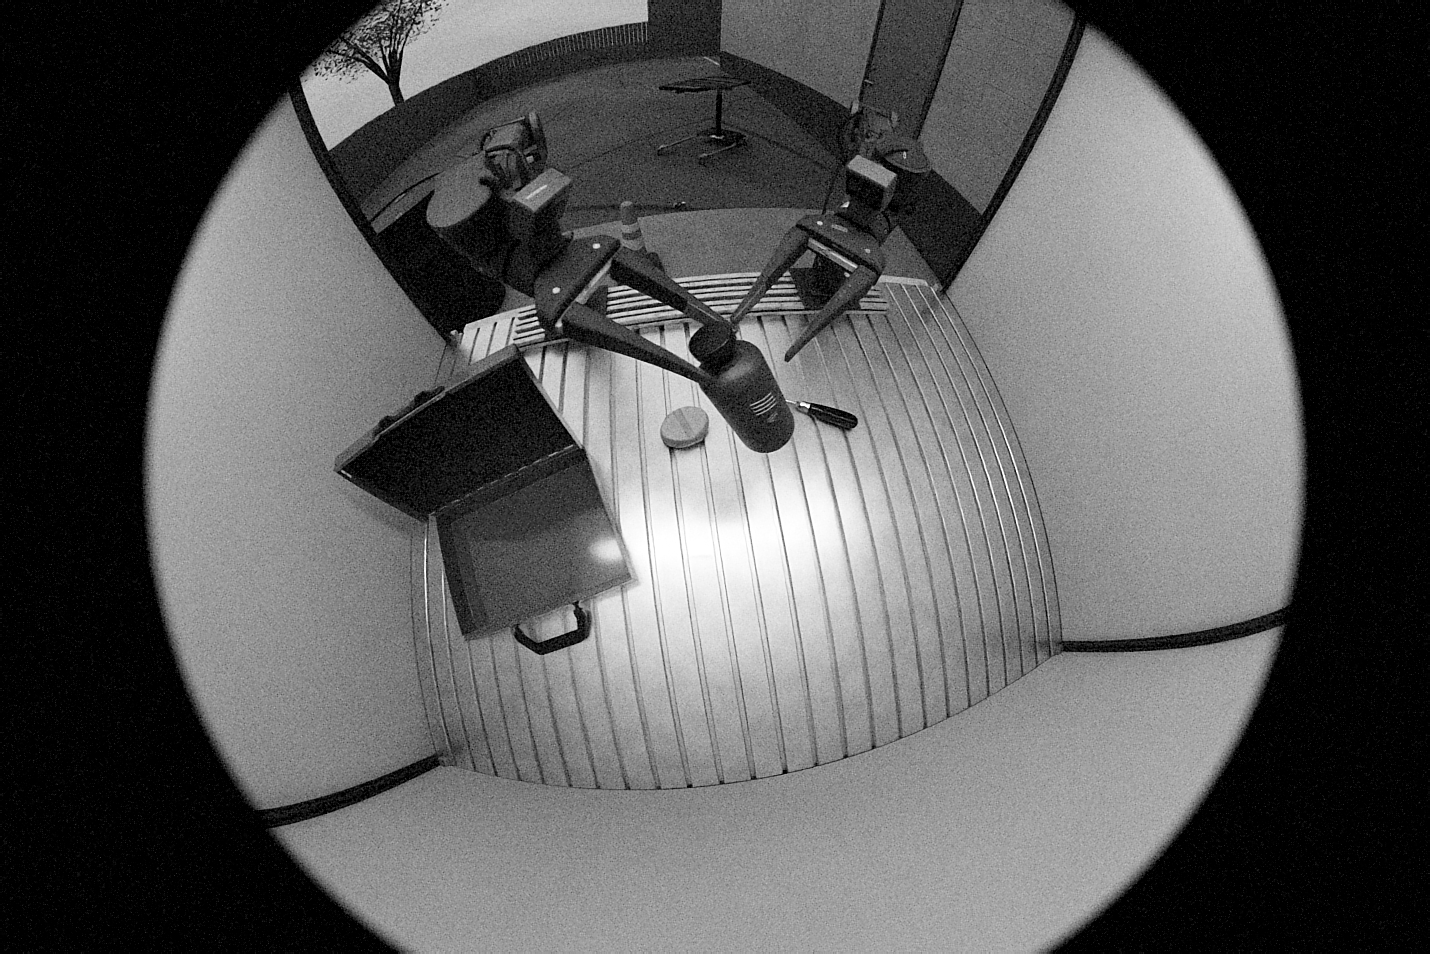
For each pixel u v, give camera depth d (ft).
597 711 1.531
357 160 7.393
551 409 1.472
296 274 0.638
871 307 2.380
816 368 2.255
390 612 1.408
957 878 0.371
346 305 1.115
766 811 1.104
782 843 0.846
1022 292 1.778
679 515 1.946
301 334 0.799
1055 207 1.163
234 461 0.418
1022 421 2.094
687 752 1.478
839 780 1.253
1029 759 0.778
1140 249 0.676
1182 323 0.570
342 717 0.723
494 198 0.544
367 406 1.423
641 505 1.917
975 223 4.610
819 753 1.484
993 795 0.693
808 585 1.802
